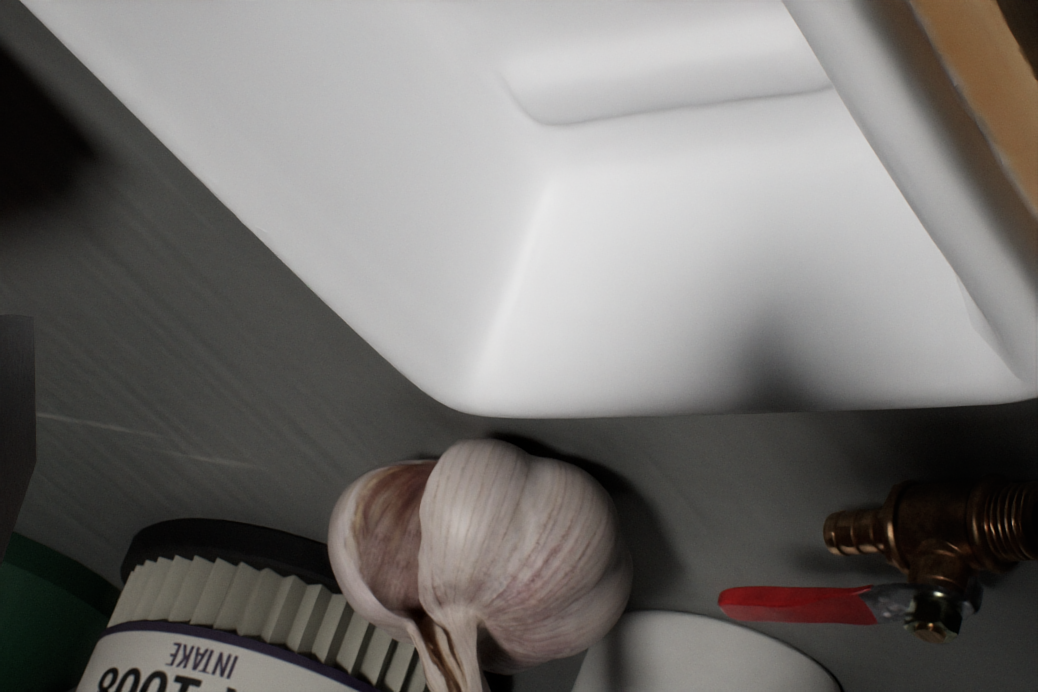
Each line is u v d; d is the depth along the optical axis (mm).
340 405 384
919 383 214
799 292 223
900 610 328
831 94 217
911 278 215
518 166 243
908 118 174
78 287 374
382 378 368
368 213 231
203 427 415
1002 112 188
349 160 227
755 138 228
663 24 215
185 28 209
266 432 407
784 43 208
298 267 230
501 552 348
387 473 376
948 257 190
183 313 370
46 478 473
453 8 224
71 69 305
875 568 375
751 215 229
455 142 236
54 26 202
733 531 380
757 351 225
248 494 441
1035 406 306
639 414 237
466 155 238
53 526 503
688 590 412
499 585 351
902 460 334
